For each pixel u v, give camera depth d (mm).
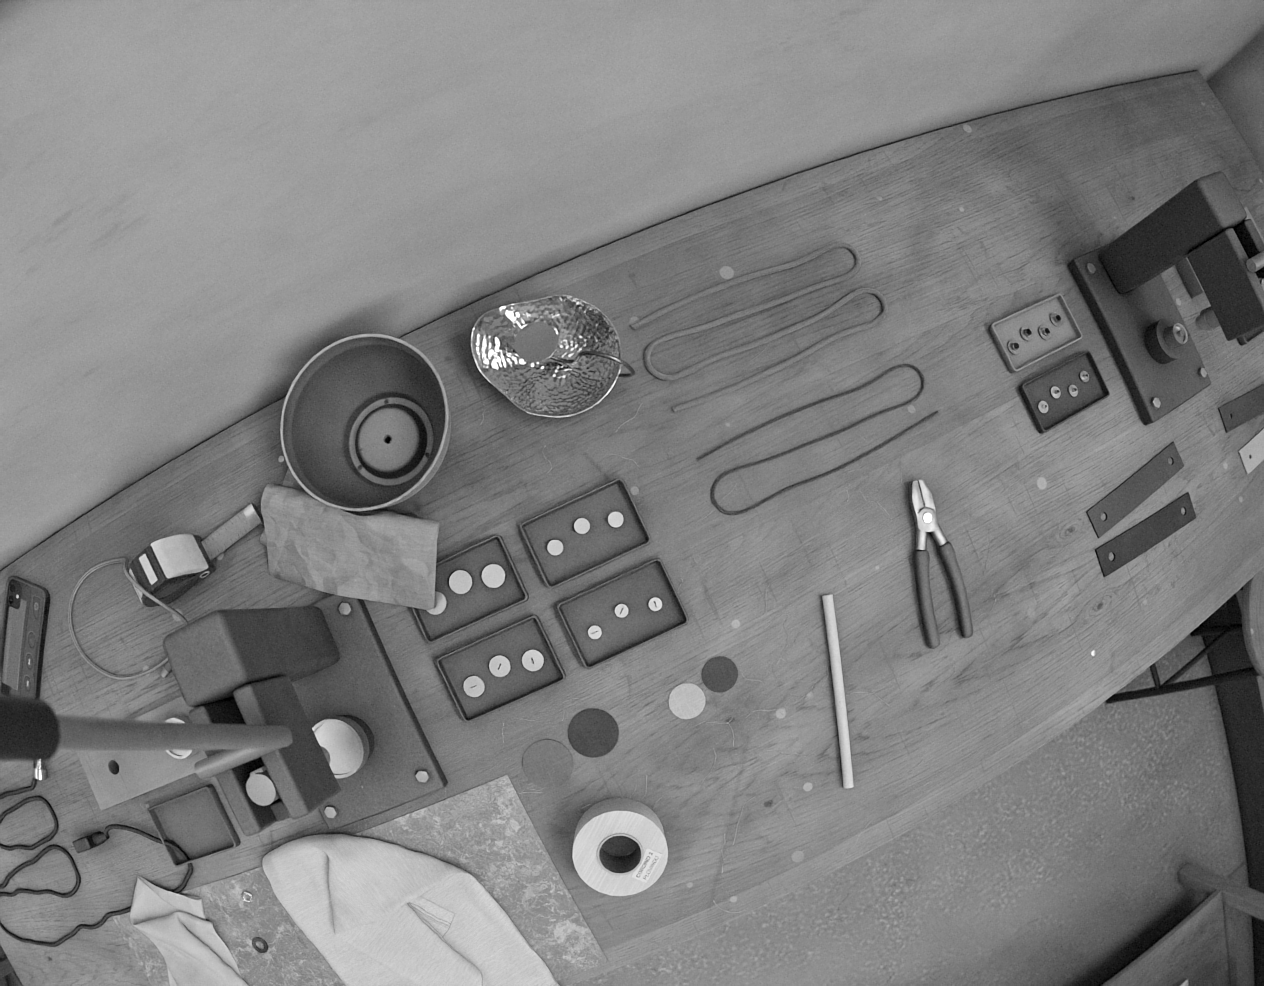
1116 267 776
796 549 786
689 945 1572
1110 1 600
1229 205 575
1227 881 1376
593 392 770
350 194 520
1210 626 1553
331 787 572
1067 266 824
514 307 771
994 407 804
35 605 758
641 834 706
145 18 269
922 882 1588
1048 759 1619
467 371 802
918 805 758
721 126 661
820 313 807
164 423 703
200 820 745
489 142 540
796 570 783
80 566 776
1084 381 803
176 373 627
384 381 771
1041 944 1565
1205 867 1579
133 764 724
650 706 768
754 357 806
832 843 754
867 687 772
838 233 822
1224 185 578
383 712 743
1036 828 1601
